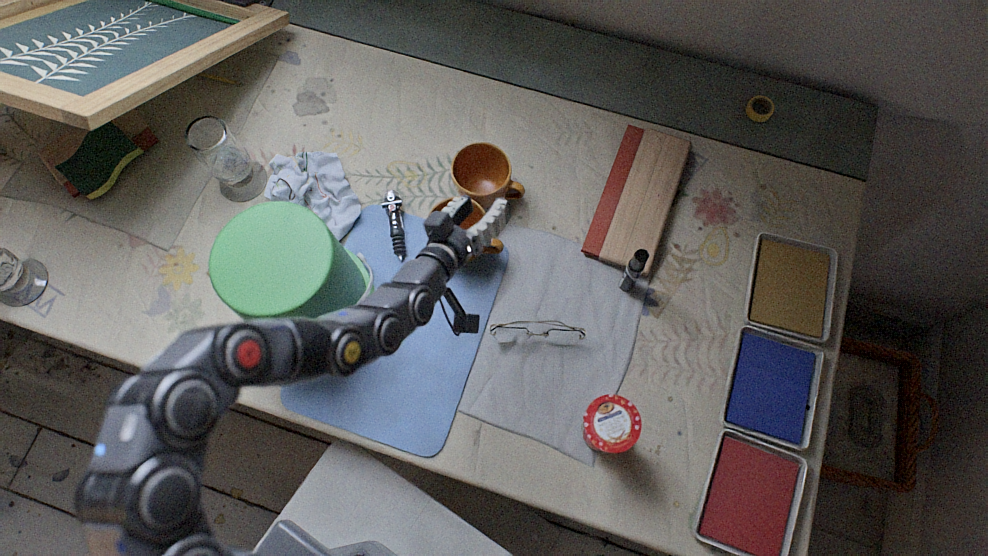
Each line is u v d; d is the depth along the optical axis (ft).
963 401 5.045
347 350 1.816
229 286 2.468
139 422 1.315
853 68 3.429
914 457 4.899
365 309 2.017
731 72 3.592
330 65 3.613
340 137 3.457
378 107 3.518
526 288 3.160
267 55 3.636
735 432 2.865
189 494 1.341
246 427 5.789
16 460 5.709
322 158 3.346
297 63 3.620
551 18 3.812
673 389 2.990
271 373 1.599
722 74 3.588
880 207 4.450
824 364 3.023
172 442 1.341
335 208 3.297
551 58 3.633
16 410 5.856
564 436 2.920
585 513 2.812
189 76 2.868
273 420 5.807
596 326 3.092
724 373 3.013
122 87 2.588
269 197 3.318
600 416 2.594
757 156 3.397
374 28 3.713
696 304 3.127
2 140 3.467
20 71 2.682
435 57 3.642
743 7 3.299
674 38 3.643
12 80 2.493
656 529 2.788
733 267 3.189
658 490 2.841
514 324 3.099
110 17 3.228
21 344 6.063
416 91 3.551
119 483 1.276
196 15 3.413
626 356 3.041
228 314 3.129
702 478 2.857
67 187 3.307
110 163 3.261
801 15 3.230
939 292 5.222
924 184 4.088
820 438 2.910
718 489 2.806
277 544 2.464
